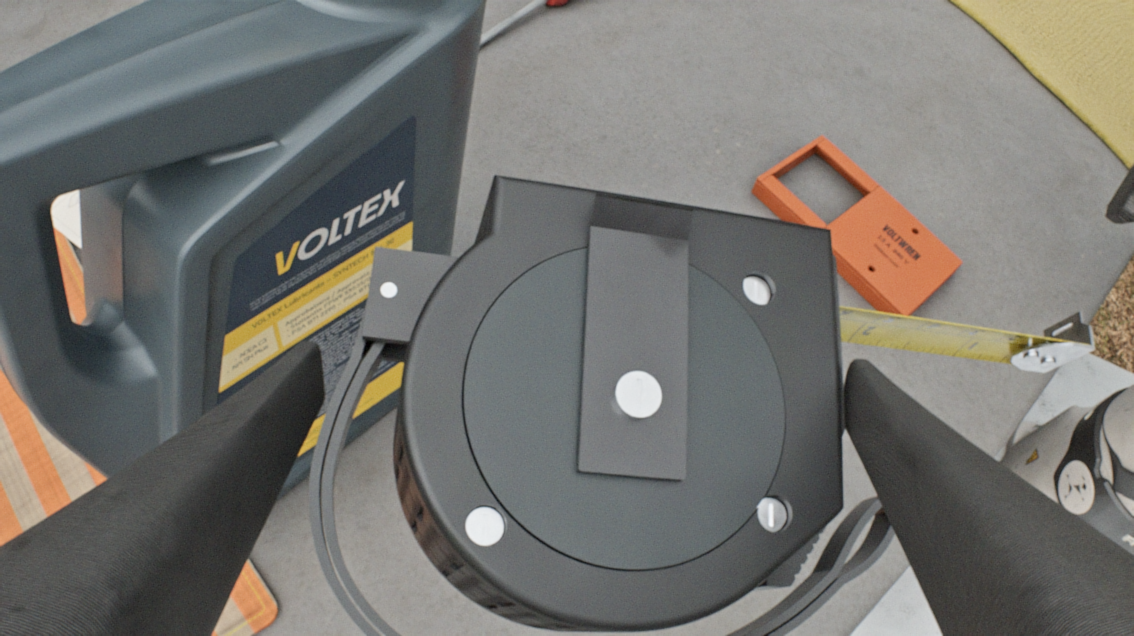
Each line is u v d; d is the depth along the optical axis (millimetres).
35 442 407
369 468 432
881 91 631
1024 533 82
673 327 127
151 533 79
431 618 397
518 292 125
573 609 113
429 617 398
